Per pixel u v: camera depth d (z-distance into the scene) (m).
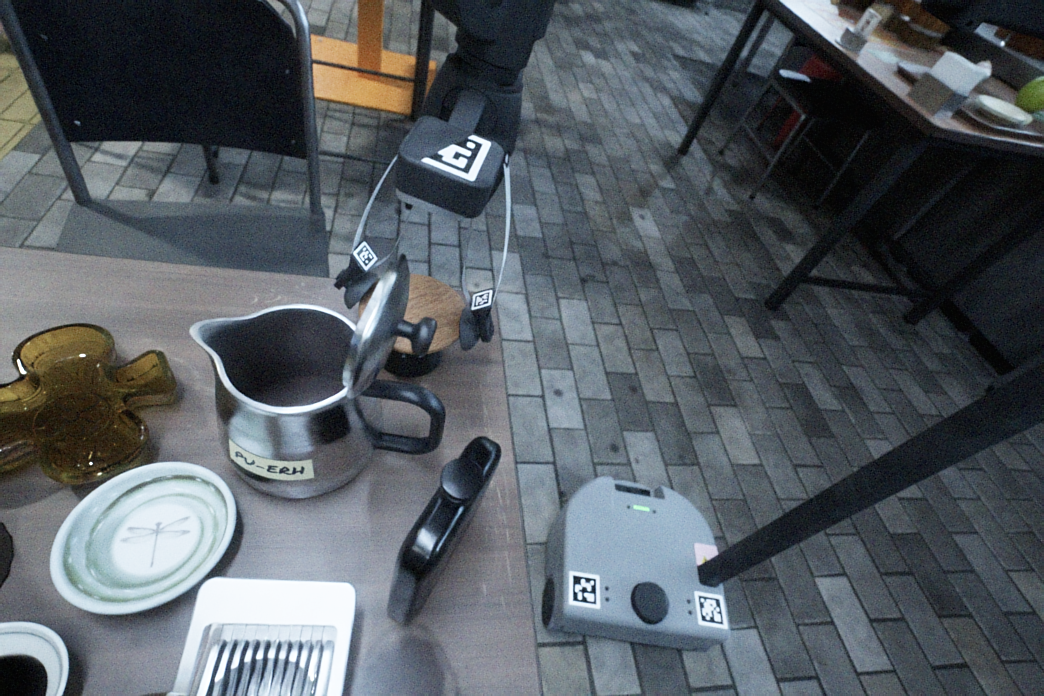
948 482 1.622
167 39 0.789
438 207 0.293
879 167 2.721
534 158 2.294
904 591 1.332
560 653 1.045
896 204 2.619
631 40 3.730
